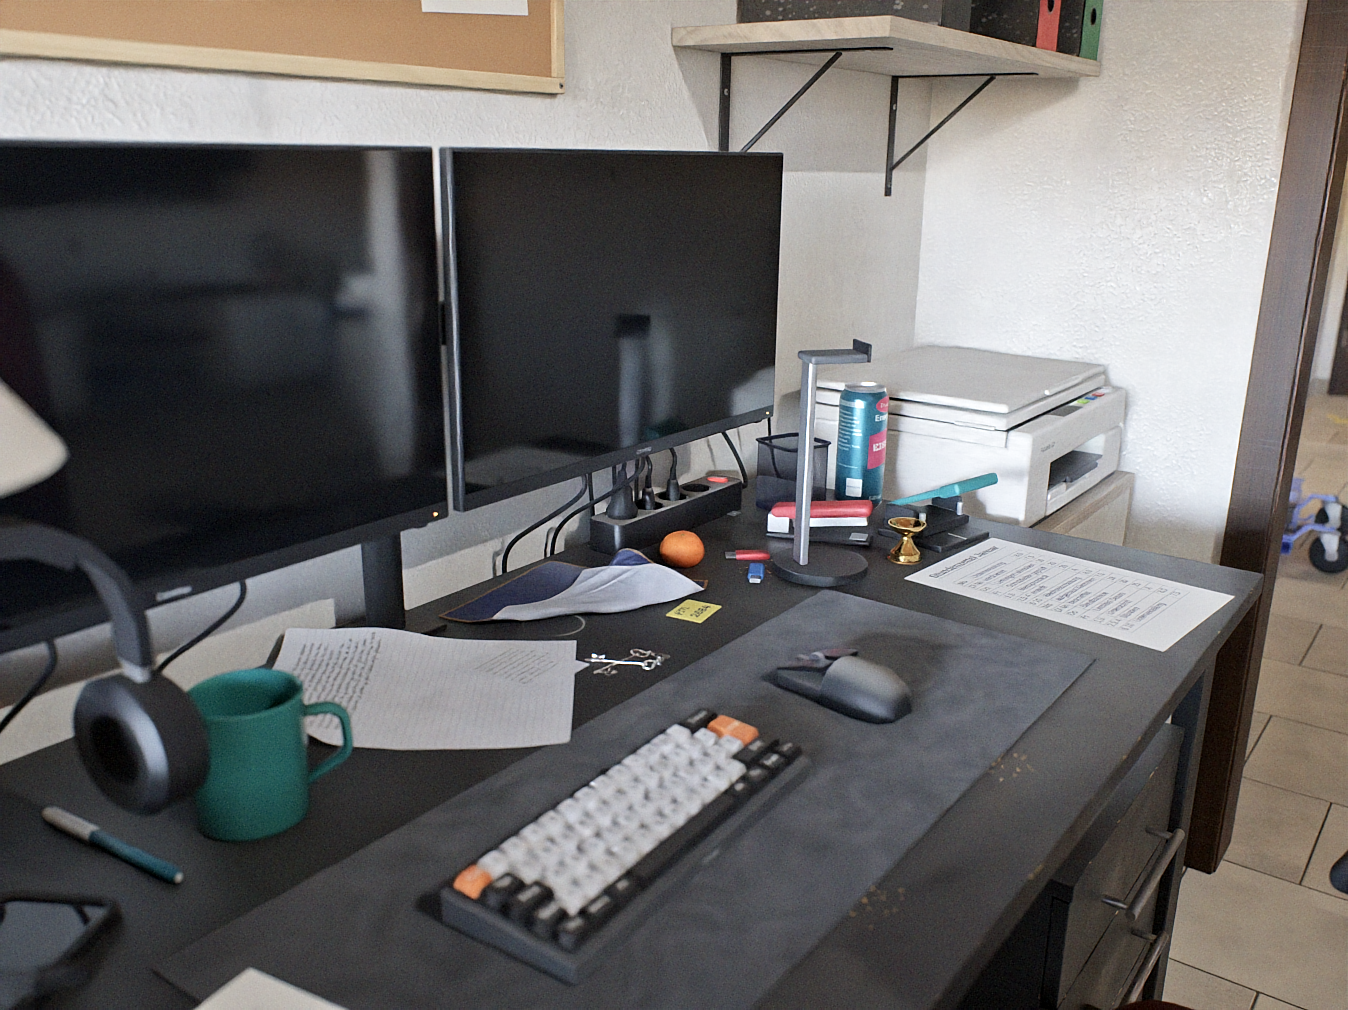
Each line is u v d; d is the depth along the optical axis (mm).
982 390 1700
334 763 854
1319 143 1740
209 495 868
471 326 1049
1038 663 1131
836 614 1242
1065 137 1964
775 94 1681
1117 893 1272
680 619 1229
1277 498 1897
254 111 1030
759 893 772
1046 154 1988
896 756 951
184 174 807
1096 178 1949
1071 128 1955
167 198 800
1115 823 1202
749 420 1458
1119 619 1248
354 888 770
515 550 1410
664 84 1477
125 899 759
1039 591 1325
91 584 807
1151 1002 1055
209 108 996
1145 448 2001
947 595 1310
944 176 2100
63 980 561
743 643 1165
